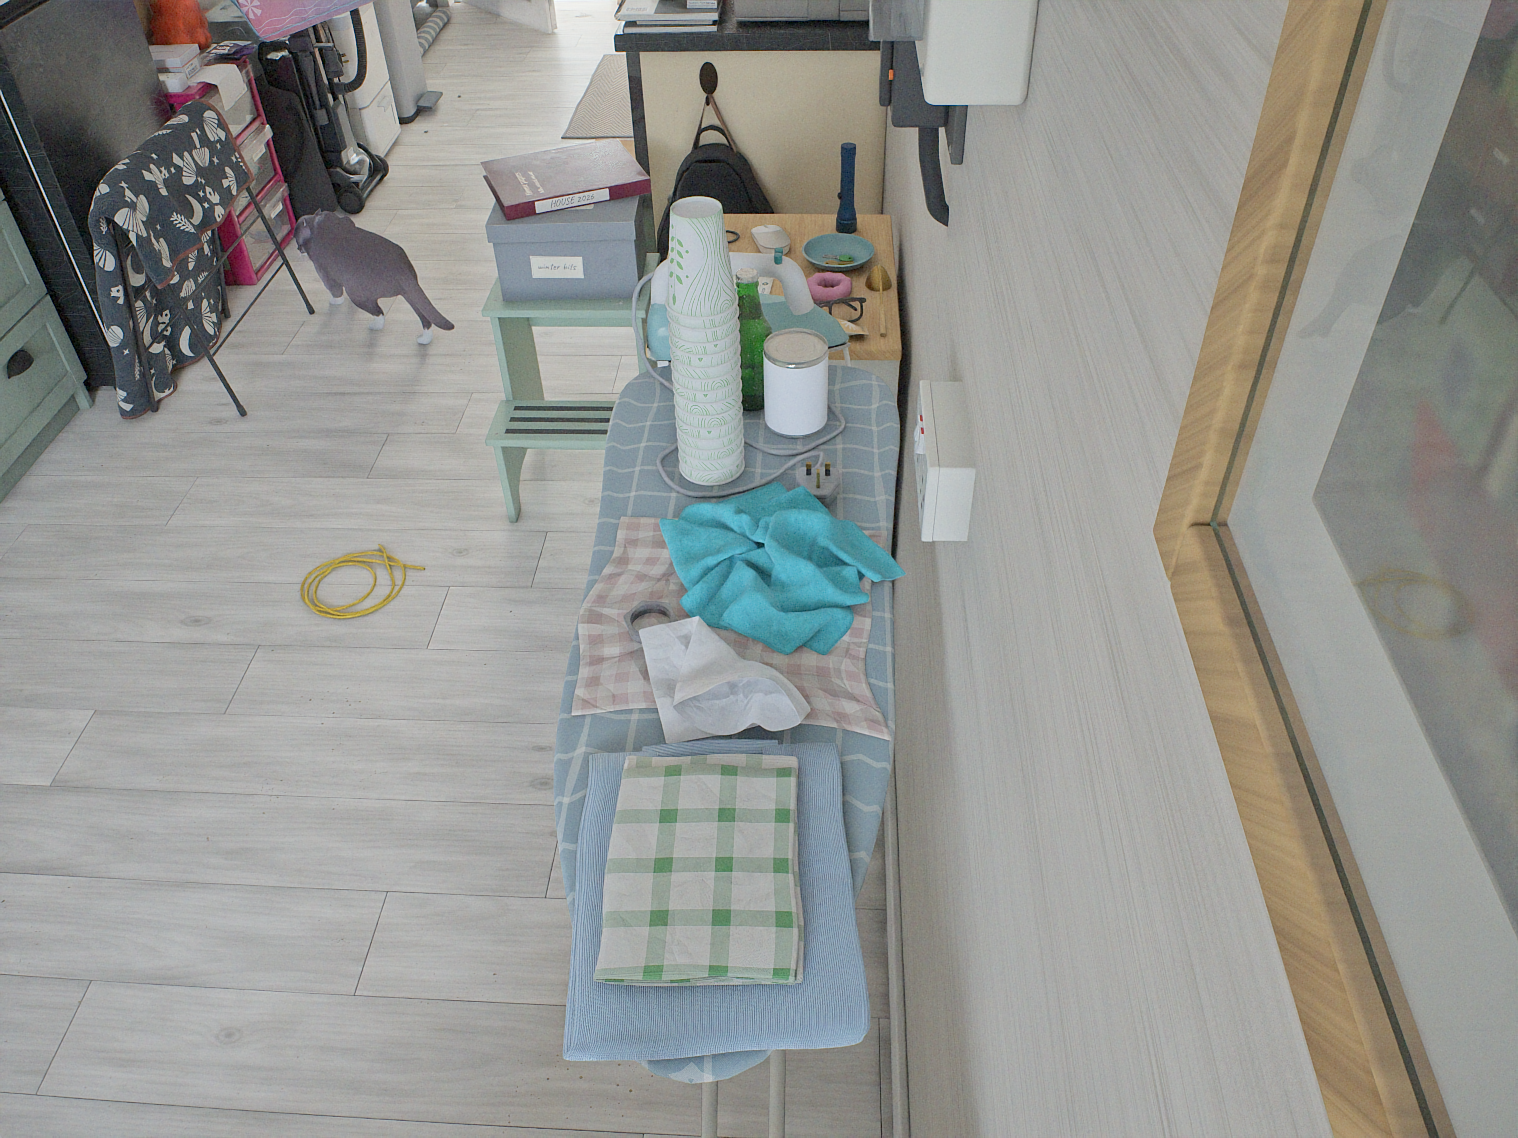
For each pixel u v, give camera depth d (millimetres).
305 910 1932
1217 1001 376
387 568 2568
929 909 1343
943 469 1013
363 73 3810
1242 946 355
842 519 1328
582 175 2468
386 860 2005
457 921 1913
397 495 2777
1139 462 485
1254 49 356
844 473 1392
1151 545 466
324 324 3402
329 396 3110
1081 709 585
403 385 3141
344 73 4006
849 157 1951
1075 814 594
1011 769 794
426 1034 1766
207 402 3104
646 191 2464
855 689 1132
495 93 4820
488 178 2546
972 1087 948
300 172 3824
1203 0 405
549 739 2202
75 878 1985
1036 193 733
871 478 1384
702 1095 1512
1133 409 496
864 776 1054
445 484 2805
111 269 2706
